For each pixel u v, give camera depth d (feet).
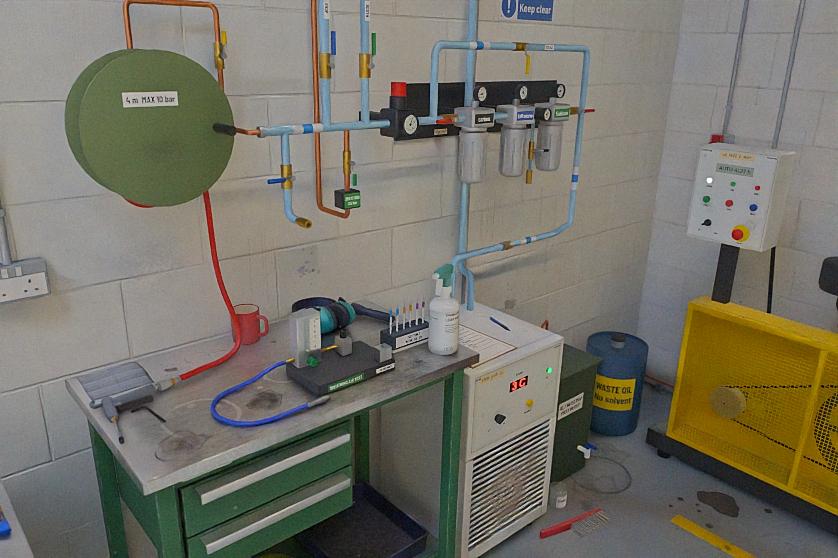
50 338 5.369
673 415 9.337
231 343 6.213
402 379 5.609
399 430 7.701
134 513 5.557
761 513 8.584
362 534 7.107
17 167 4.899
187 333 6.150
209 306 6.224
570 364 8.777
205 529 4.754
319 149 6.452
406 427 7.579
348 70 6.537
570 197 8.592
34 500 5.630
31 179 4.979
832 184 9.059
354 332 6.510
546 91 8.502
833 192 9.069
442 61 7.292
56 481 5.711
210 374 5.623
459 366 5.981
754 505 8.733
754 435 8.932
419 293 8.014
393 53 6.835
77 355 5.545
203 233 5.993
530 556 7.769
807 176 9.274
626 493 8.915
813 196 9.268
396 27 6.775
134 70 4.684
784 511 8.631
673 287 11.176
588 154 9.525
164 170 5.008
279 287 6.678
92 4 4.938
